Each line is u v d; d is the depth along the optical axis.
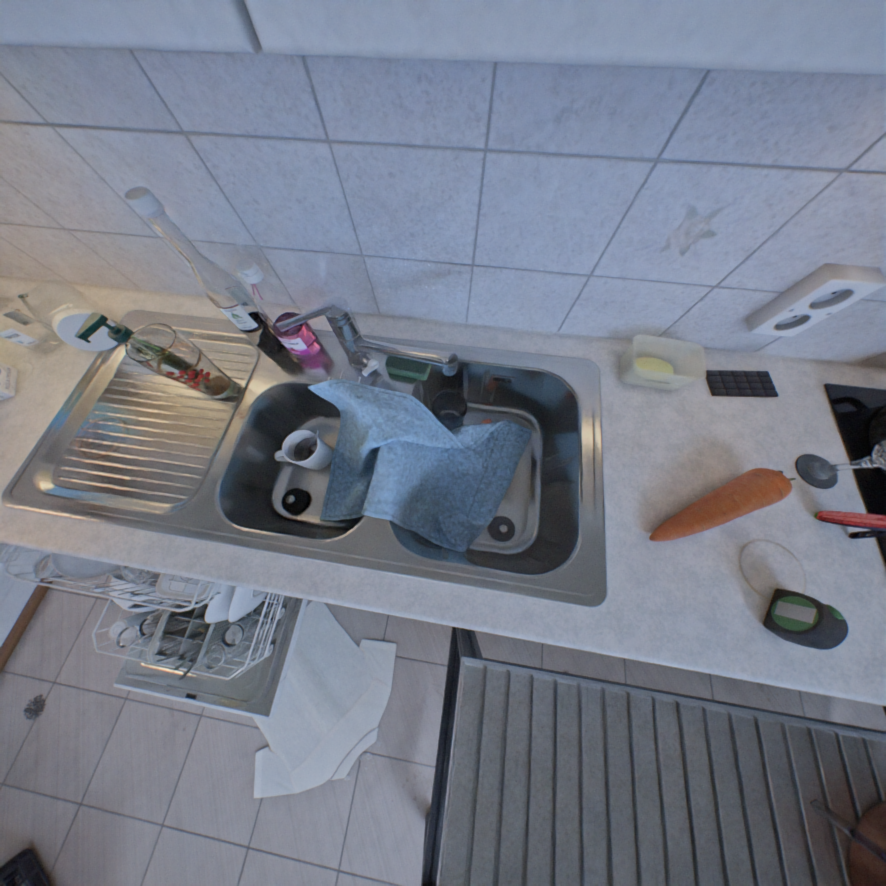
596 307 0.541
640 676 1.128
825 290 0.411
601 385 0.576
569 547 0.487
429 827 0.838
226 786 1.044
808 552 0.460
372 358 0.567
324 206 0.439
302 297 0.636
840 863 0.448
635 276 0.470
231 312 0.487
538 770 0.491
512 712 0.519
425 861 0.815
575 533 0.488
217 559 0.478
